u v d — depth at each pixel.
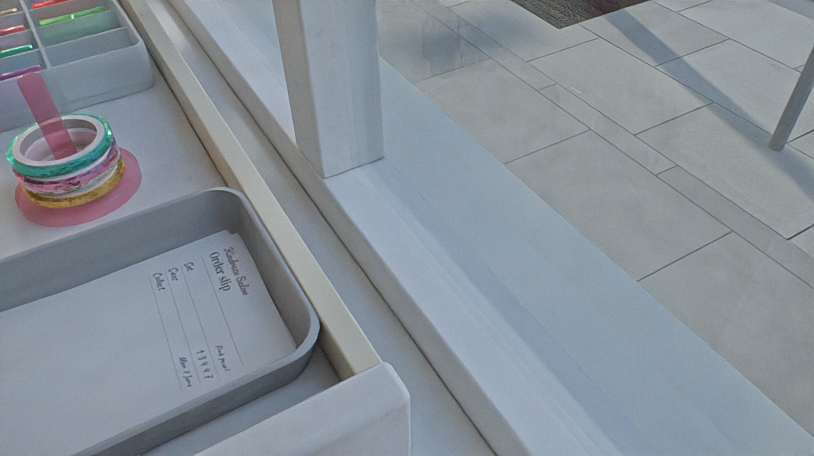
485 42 2.685
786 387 1.450
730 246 1.780
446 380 0.398
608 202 1.926
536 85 2.425
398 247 0.437
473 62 2.563
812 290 1.658
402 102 0.672
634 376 0.421
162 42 0.362
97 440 0.200
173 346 0.226
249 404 0.215
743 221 1.853
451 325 0.387
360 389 0.184
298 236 0.243
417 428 0.378
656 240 1.804
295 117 0.495
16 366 0.221
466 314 0.393
